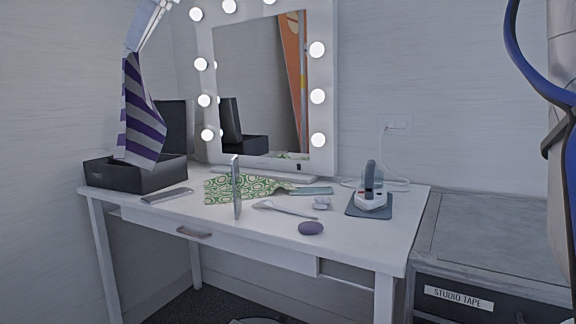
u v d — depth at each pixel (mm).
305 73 1058
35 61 1051
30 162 1060
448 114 964
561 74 122
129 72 509
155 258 1542
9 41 987
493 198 876
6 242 1020
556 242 126
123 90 472
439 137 991
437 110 978
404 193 945
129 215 1103
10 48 991
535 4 806
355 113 1119
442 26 924
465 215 769
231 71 1224
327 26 986
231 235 845
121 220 1368
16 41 1003
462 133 954
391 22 995
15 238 1040
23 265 1066
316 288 1378
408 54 988
